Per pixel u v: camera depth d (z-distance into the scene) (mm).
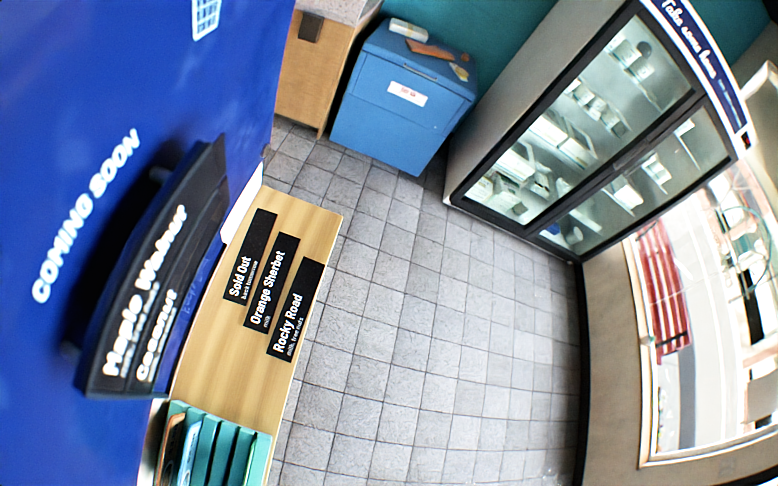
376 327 1546
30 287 66
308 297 552
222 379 423
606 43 903
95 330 104
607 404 1601
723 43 890
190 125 203
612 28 833
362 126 1828
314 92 1634
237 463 335
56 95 56
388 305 1630
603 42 905
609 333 1862
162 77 136
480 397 1579
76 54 57
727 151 1003
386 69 1466
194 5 122
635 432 1276
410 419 1380
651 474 984
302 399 1236
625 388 1525
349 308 1536
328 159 1919
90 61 69
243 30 203
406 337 1585
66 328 101
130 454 182
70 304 105
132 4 73
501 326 1864
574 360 1996
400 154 1975
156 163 175
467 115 2265
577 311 2248
